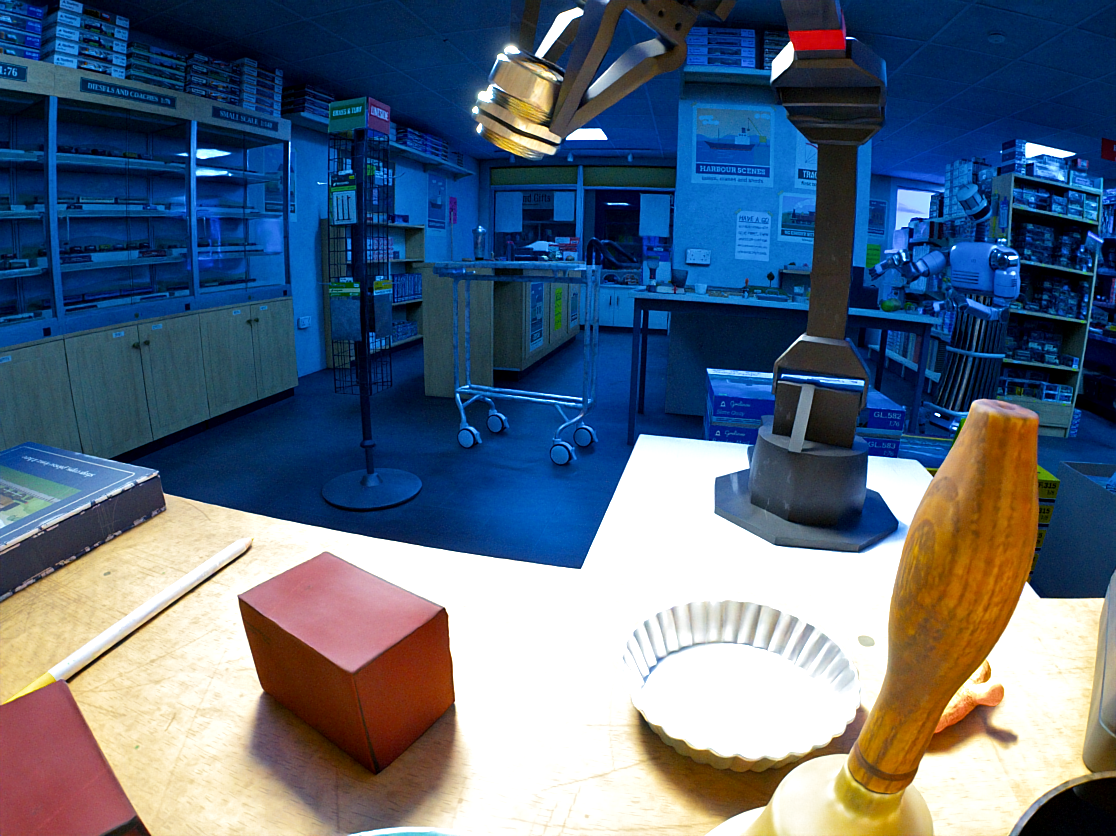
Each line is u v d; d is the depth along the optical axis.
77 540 0.293
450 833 0.140
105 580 0.275
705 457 0.760
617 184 7.660
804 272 3.081
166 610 0.259
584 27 0.225
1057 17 1.809
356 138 1.923
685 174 3.225
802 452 0.534
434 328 3.790
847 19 2.478
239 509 2.072
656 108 4.858
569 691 0.233
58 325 1.954
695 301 2.701
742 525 0.555
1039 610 0.265
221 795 0.159
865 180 2.997
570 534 2.027
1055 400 3.251
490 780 0.183
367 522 2.048
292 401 3.711
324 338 4.778
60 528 0.279
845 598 0.298
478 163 7.881
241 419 3.265
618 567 0.484
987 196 4.046
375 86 4.114
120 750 0.166
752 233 3.235
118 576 0.281
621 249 2.623
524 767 0.190
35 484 0.320
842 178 0.495
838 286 0.525
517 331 4.298
